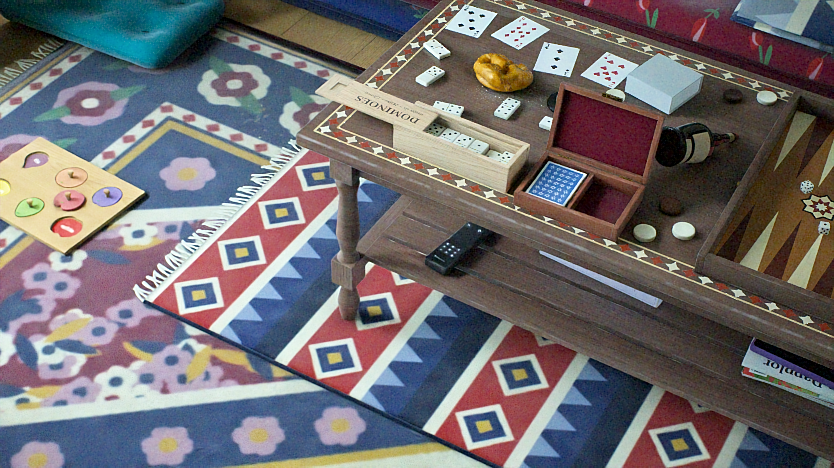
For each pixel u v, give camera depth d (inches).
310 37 118.65
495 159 76.88
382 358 88.68
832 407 79.03
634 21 102.91
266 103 110.38
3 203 99.34
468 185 76.31
